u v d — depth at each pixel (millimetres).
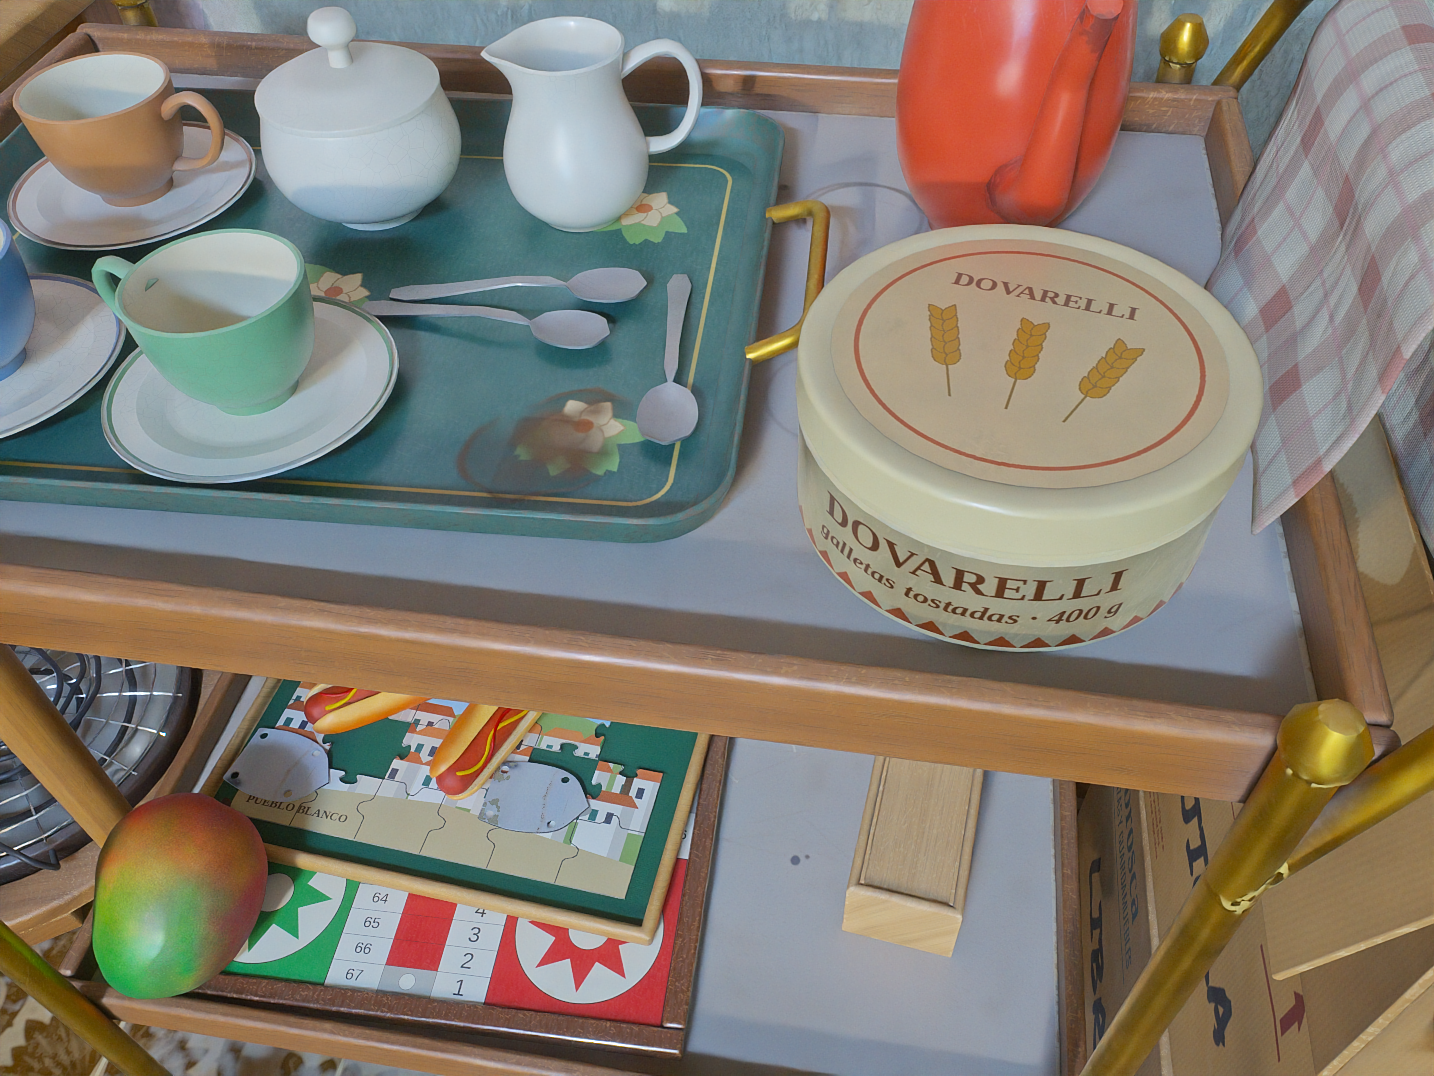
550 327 505
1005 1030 730
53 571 398
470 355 499
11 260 458
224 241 461
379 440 465
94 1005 735
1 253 452
